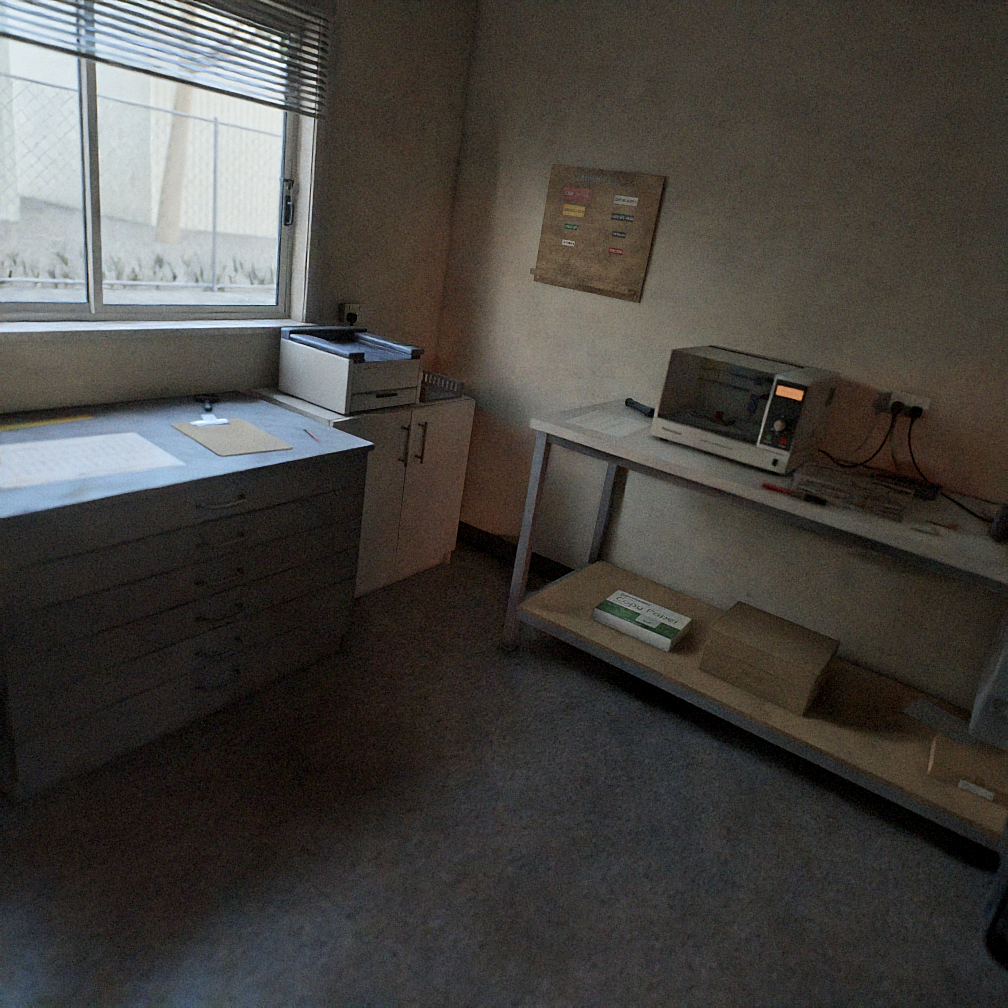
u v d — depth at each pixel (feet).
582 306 10.259
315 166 8.962
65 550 5.635
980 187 7.495
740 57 8.514
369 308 10.440
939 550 6.327
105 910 5.363
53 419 7.107
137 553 6.133
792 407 7.384
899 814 7.639
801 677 7.733
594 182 9.760
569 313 10.393
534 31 9.868
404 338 11.197
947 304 7.849
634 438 8.225
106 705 6.356
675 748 8.090
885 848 7.150
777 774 7.941
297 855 6.054
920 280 7.945
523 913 5.868
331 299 9.850
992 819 6.753
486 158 10.660
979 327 7.730
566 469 10.923
